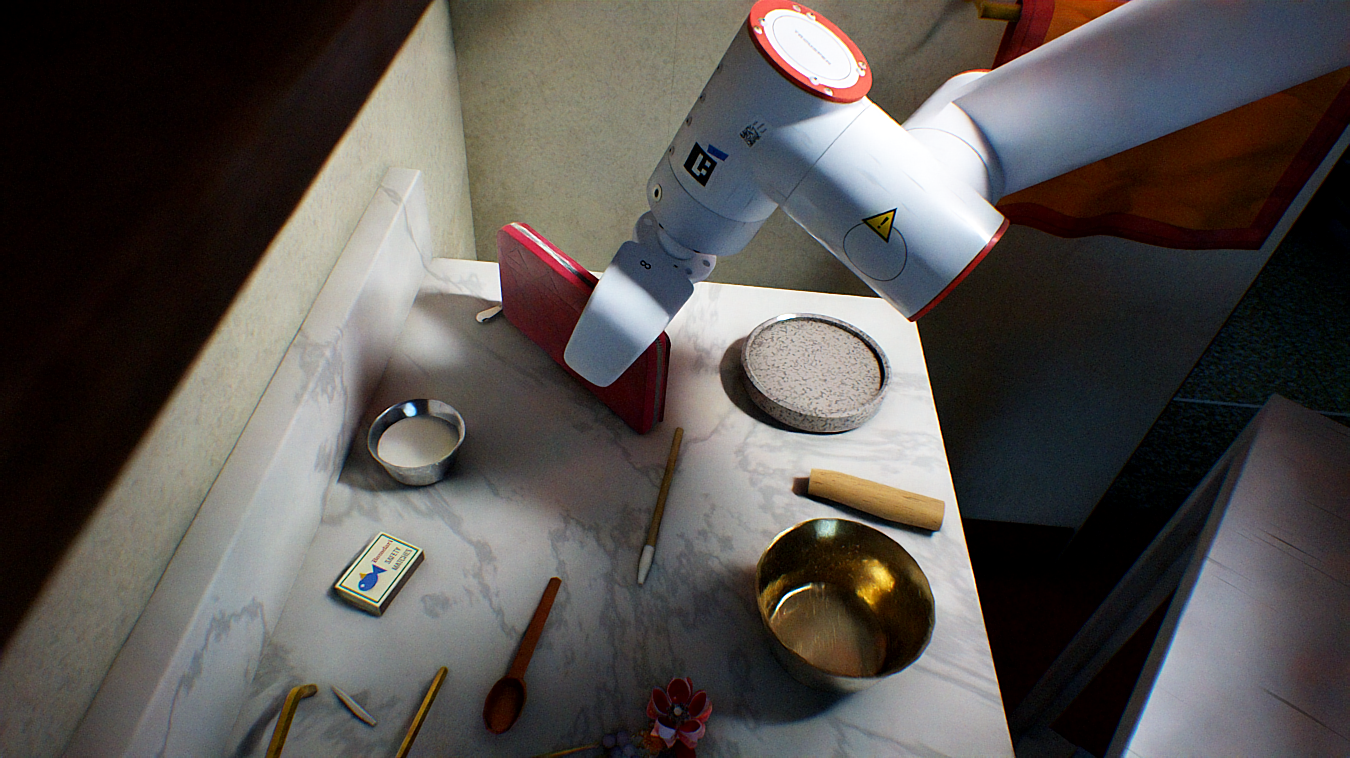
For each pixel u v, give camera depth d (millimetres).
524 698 532
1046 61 488
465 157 1075
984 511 1516
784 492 678
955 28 932
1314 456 742
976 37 938
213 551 491
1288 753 550
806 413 707
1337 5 390
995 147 514
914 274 473
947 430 1376
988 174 505
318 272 657
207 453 518
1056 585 1578
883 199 466
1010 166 517
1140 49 447
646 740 524
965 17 924
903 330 830
